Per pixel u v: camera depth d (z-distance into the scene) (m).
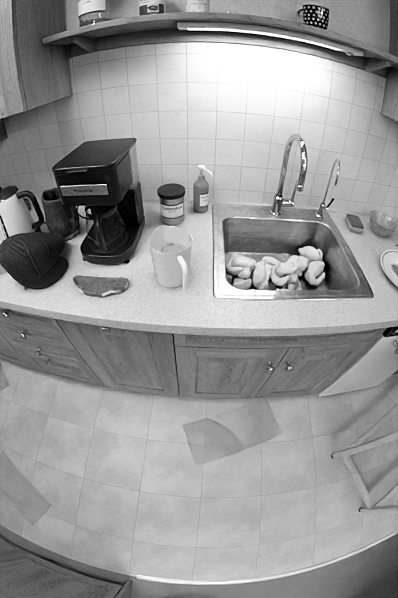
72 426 1.081
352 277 0.734
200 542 0.601
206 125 0.861
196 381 0.975
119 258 0.765
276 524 0.637
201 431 1.100
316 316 0.609
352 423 1.004
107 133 0.902
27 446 0.931
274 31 0.512
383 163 0.839
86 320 0.642
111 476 0.884
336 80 0.672
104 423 1.119
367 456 0.813
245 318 0.621
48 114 0.845
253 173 0.967
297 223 0.966
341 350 0.751
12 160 0.982
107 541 0.573
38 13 0.444
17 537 0.435
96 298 0.677
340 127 0.787
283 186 0.916
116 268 0.769
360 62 0.592
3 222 0.766
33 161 0.987
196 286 0.710
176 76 0.749
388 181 0.886
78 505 0.720
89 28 0.506
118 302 0.667
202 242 0.861
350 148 0.832
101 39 0.650
